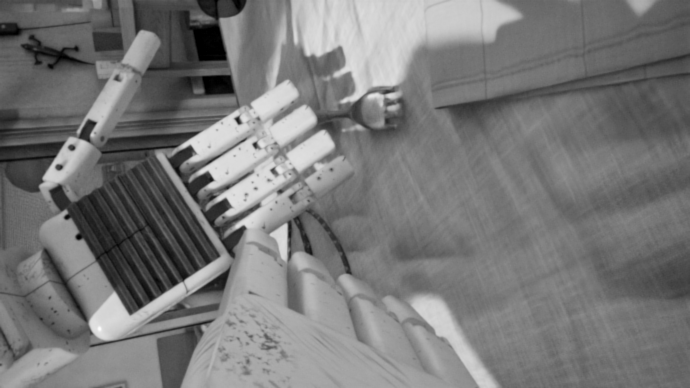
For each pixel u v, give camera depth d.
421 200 0.284
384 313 0.157
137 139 2.272
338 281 0.193
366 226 0.359
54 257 0.282
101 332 0.274
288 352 0.087
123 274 0.278
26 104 2.000
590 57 0.167
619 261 0.169
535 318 0.210
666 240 0.153
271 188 0.302
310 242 0.487
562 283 0.193
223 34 0.767
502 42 0.204
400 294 0.322
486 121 0.223
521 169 0.206
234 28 0.688
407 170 0.294
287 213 0.298
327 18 0.378
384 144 0.317
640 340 0.165
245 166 0.305
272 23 0.515
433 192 0.271
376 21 0.307
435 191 0.269
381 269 0.344
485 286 0.239
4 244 1.896
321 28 0.392
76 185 0.305
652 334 0.161
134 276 0.276
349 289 0.177
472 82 0.218
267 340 0.087
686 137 0.143
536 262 0.205
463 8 0.218
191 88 2.239
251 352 0.081
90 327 0.276
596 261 0.177
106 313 0.274
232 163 0.304
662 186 0.152
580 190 0.180
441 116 0.255
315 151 0.306
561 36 0.177
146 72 2.049
